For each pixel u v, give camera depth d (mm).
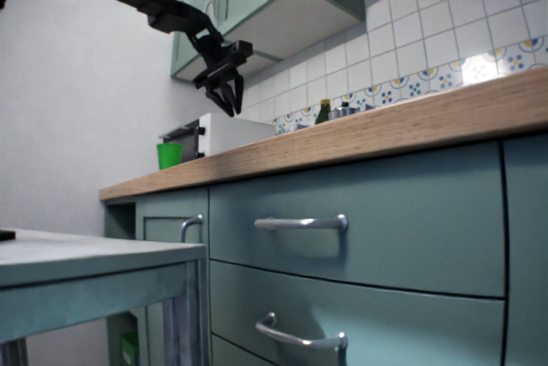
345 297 382
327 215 415
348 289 380
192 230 700
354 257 378
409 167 336
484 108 257
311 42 1286
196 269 391
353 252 380
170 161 985
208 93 719
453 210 296
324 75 1253
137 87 1485
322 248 416
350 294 377
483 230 273
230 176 541
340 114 914
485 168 276
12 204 1096
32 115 1173
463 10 848
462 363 269
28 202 1137
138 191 896
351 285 378
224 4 1232
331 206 411
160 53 1573
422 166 325
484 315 261
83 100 1317
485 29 800
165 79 1581
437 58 911
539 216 237
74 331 1182
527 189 246
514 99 238
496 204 266
